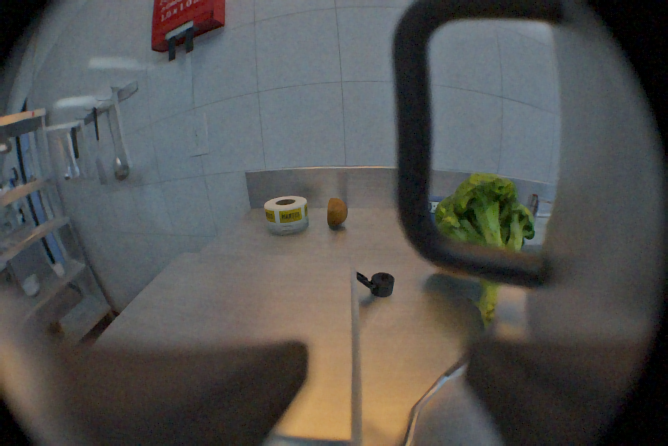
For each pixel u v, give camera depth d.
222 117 0.491
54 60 0.389
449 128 0.414
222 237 0.417
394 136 0.450
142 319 0.134
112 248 0.844
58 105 0.522
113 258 0.881
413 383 0.141
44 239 1.356
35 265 1.295
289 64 0.412
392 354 0.171
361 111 0.439
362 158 0.486
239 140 0.513
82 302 1.099
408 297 0.237
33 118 0.453
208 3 0.303
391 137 0.452
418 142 0.062
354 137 0.468
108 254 0.881
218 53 0.412
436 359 0.157
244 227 0.456
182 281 0.184
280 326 0.137
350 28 0.352
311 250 0.353
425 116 0.058
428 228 0.072
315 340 0.125
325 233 0.406
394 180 0.475
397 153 0.069
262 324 0.139
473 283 0.240
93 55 0.404
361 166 0.485
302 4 0.334
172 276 0.191
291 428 0.075
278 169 0.513
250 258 0.219
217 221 0.633
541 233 0.335
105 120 0.535
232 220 0.621
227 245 0.384
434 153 0.447
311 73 0.416
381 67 0.385
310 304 0.156
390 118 0.434
